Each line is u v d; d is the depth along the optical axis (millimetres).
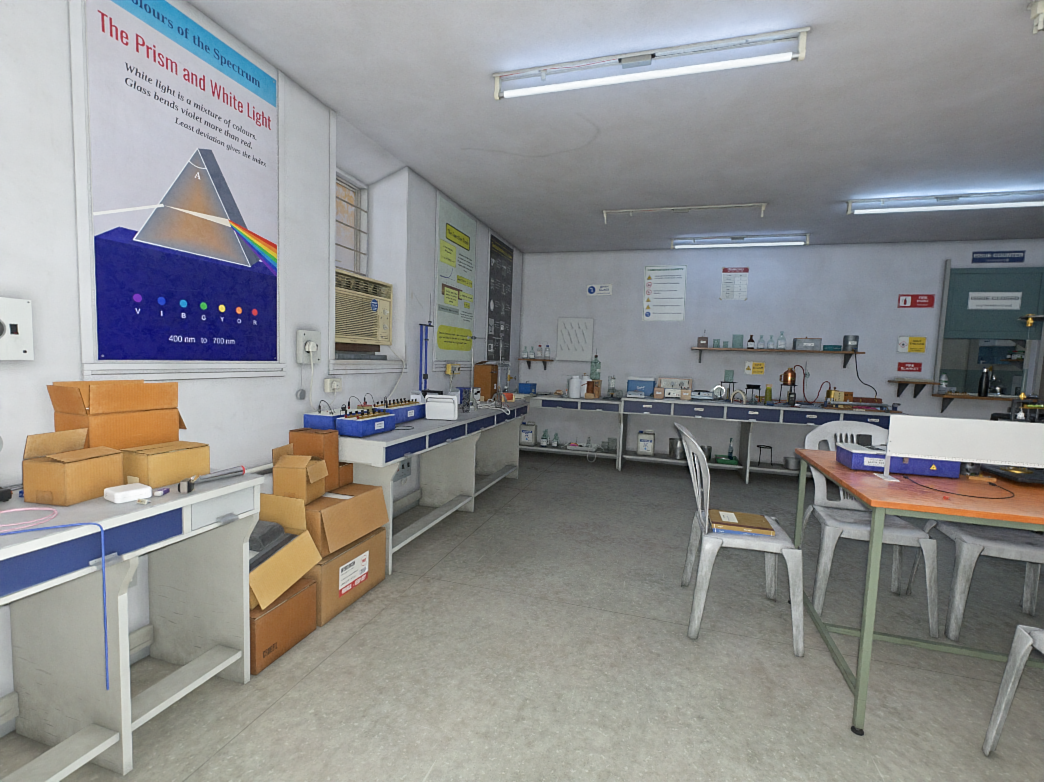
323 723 1478
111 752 1282
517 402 4489
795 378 4713
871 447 1904
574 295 5661
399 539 2652
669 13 1740
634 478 4736
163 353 1757
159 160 1704
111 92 1549
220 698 1567
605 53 1979
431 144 2897
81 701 1304
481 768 1337
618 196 3688
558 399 5194
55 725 1344
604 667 1798
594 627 2065
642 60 1963
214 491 1408
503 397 4449
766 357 5110
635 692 1668
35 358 1407
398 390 3309
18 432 1380
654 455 5328
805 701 1654
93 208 1520
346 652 1830
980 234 4335
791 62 1993
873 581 1473
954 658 1936
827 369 4952
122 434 1445
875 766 1393
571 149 2894
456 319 4121
